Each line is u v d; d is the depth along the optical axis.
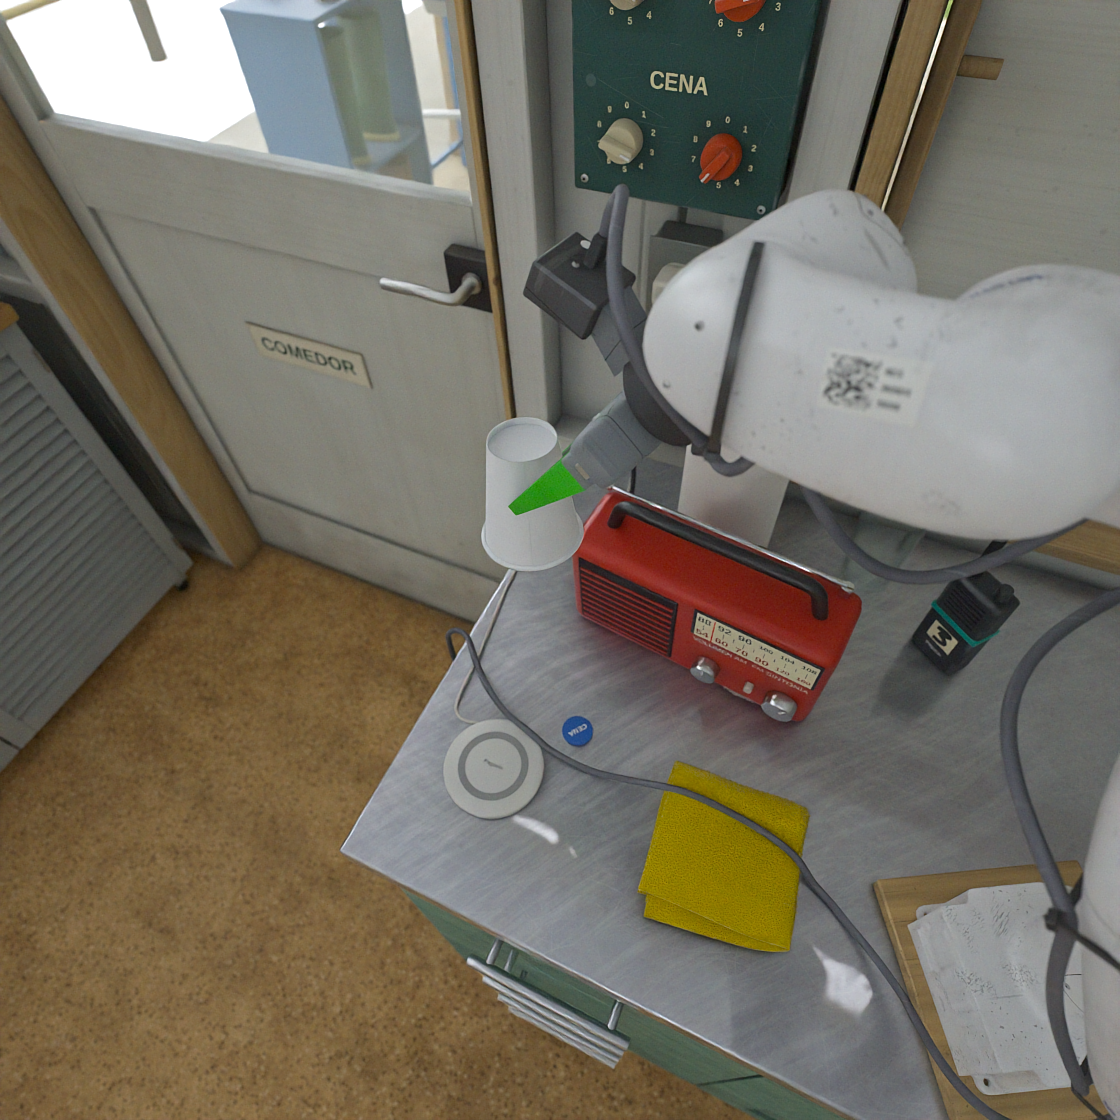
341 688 1.787
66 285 1.335
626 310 0.312
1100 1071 0.321
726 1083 0.942
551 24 0.683
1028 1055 0.492
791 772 0.707
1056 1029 0.328
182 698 1.789
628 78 0.625
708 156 0.628
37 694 1.618
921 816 0.677
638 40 0.600
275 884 1.517
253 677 1.816
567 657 0.794
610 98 0.644
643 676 0.777
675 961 0.614
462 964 1.414
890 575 0.345
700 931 0.613
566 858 0.668
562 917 0.638
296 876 1.525
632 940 0.625
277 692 1.788
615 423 0.378
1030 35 0.579
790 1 0.538
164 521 2.084
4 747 1.583
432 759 0.730
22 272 1.366
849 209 0.283
